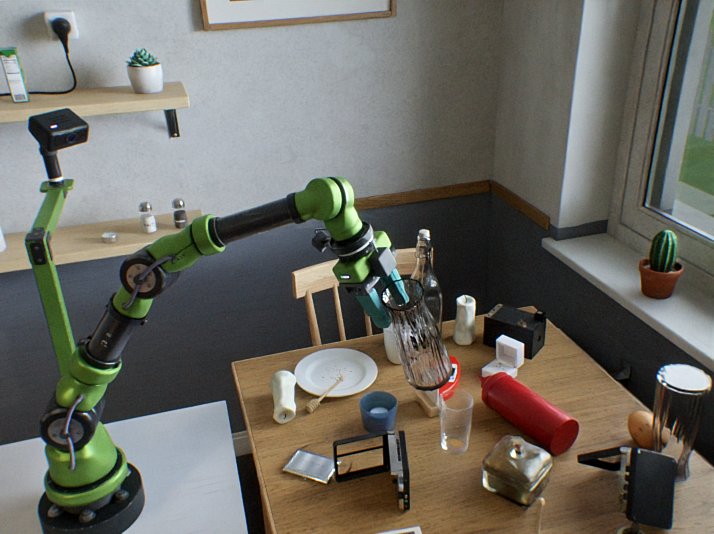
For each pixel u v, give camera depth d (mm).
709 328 1586
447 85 2165
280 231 2210
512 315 1701
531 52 2003
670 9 1709
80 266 2081
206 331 2284
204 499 1339
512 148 2187
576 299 1976
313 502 1295
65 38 1772
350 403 1547
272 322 2338
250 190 2128
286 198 1039
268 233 2202
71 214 2013
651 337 1697
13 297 2067
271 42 1969
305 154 2129
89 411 1202
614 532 1218
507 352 1638
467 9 2087
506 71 2152
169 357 2286
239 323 2305
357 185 2219
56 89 1872
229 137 2044
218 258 2190
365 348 1740
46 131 1421
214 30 1916
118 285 2137
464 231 2401
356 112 2119
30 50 1821
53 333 1377
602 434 1434
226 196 2115
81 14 1818
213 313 2264
